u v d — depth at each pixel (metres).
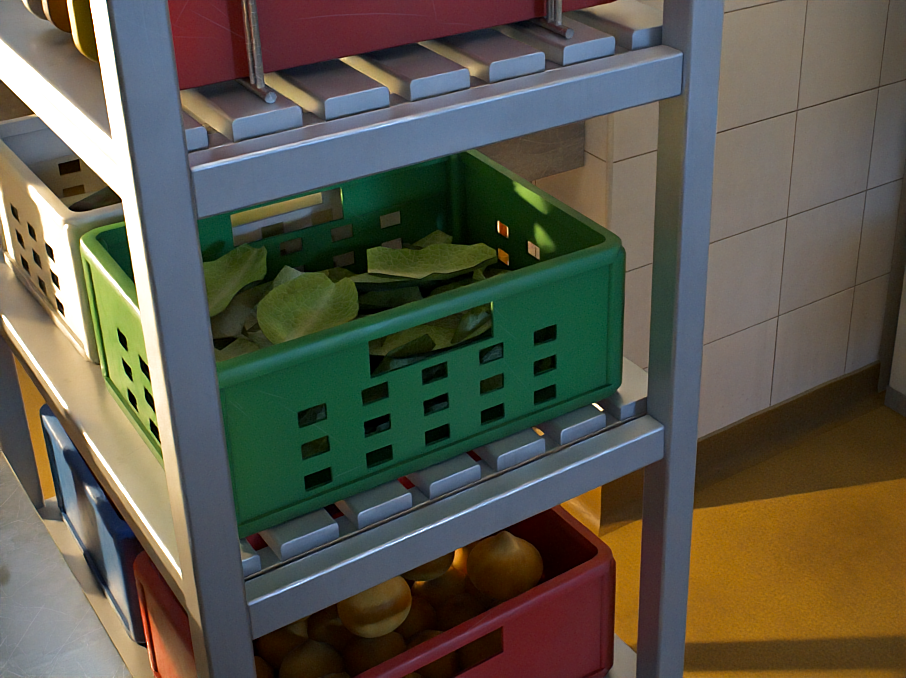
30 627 0.894
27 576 0.940
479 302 1.035
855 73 2.280
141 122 0.759
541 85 0.929
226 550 0.911
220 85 0.889
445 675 1.268
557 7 0.982
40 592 0.925
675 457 1.165
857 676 2.008
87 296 1.175
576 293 1.097
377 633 1.238
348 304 1.098
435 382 1.045
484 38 0.984
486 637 1.276
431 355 1.107
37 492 1.560
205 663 0.945
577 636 1.279
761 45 2.118
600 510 2.310
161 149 0.772
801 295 2.425
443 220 1.329
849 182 2.383
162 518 1.014
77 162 3.775
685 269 1.080
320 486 1.022
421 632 1.302
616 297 1.122
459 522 1.043
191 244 0.807
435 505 1.048
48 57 0.940
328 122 0.862
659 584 1.228
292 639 1.290
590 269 1.090
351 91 0.880
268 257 1.229
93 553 1.449
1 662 0.865
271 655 1.288
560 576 1.238
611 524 2.321
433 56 0.946
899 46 2.322
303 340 0.960
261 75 0.861
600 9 1.052
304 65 0.927
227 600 0.928
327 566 0.983
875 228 2.481
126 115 0.753
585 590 1.260
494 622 1.190
